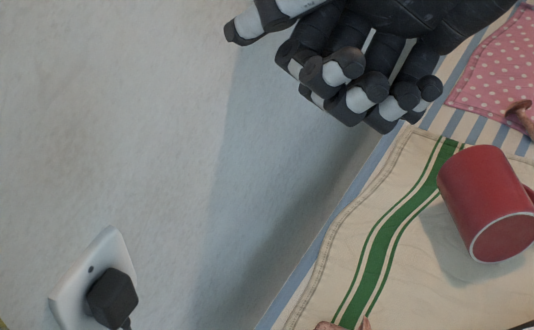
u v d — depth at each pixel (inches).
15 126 19.27
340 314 31.01
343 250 33.14
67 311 23.22
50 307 22.92
